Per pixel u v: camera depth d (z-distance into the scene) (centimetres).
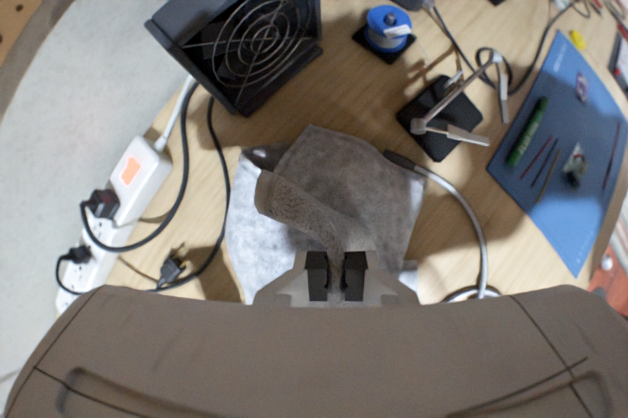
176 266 26.4
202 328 6.6
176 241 28.1
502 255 26.9
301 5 22.2
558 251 26.3
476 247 27.1
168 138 28.3
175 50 14.1
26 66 10.5
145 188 25.8
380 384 5.1
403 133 27.5
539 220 26.5
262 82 26.4
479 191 27.1
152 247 28.2
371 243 18.4
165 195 28.2
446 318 6.7
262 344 6.2
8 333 19.3
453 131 19.7
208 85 19.9
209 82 19.8
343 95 27.7
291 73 27.2
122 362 5.0
